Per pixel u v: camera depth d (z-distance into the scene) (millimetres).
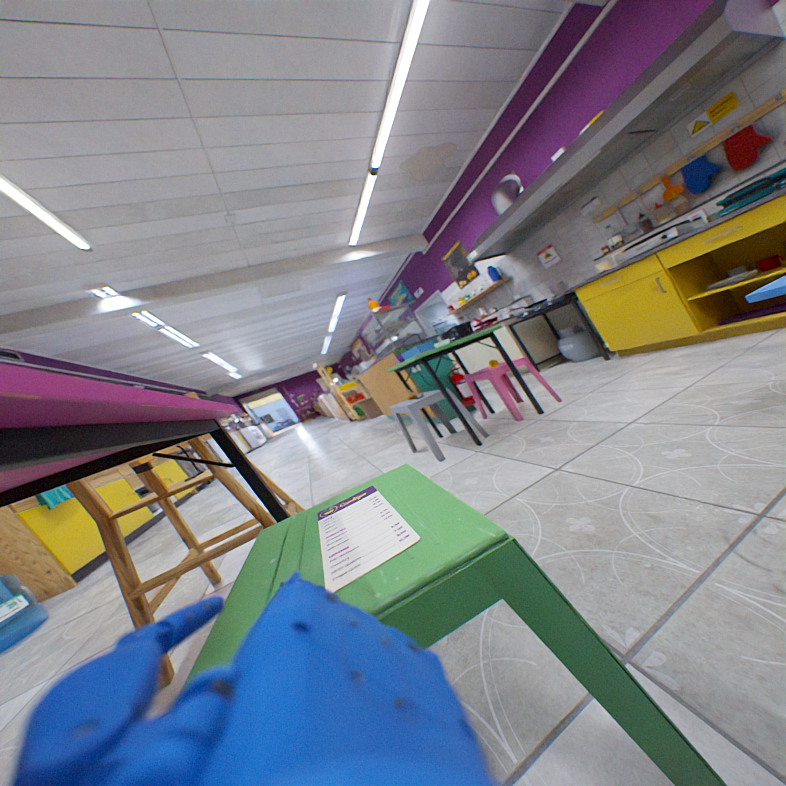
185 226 2409
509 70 2100
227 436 552
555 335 3248
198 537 1753
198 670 217
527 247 2953
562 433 1263
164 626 104
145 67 1373
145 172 1854
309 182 2438
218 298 3802
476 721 400
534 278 3092
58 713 62
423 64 1834
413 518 321
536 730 369
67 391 154
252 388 12838
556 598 243
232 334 5299
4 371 125
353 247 3753
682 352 1810
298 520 446
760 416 850
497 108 2405
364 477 1702
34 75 1267
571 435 1208
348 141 2185
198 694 66
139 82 1418
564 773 326
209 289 3174
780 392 937
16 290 2413
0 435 149
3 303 2501
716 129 1640
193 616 111
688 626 417
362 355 3370
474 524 268
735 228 1427
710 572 479
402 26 1592
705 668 368
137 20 1222
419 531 291
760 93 1473
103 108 1464
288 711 55
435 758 59
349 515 392
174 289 3070
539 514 785
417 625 217
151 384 5943
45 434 175
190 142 1776
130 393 218
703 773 244
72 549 1793
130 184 1894
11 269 2195
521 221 2421
